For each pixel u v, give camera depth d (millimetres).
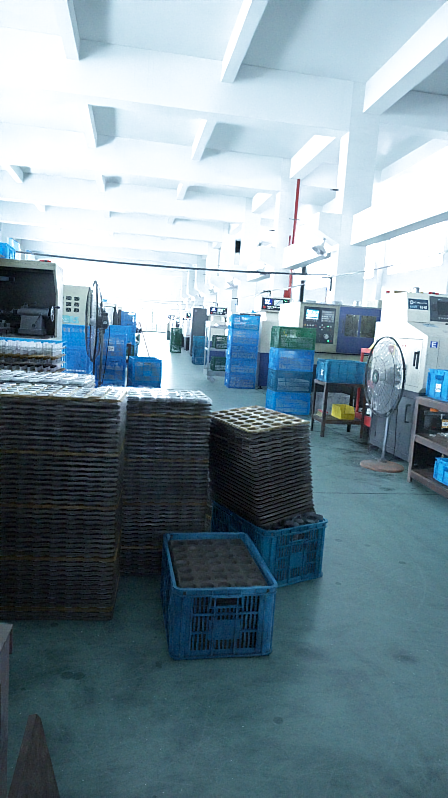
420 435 3769
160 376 6581
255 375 9616
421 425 4232
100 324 4652
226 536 2062
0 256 4221
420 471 3824
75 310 8039
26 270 4737
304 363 6647
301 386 6672
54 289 4794
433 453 4282
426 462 4282
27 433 1730
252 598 1650
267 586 1653
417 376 4177
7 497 1750
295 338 6578
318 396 6740
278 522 2256
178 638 1624
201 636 1636
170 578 1709
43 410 1724
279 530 2088
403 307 4519
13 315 4765
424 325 4333
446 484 3473
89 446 1752
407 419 4355
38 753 814
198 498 2176
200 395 2216
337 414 5496
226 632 1649
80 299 7258
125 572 2165
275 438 2102
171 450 2133
